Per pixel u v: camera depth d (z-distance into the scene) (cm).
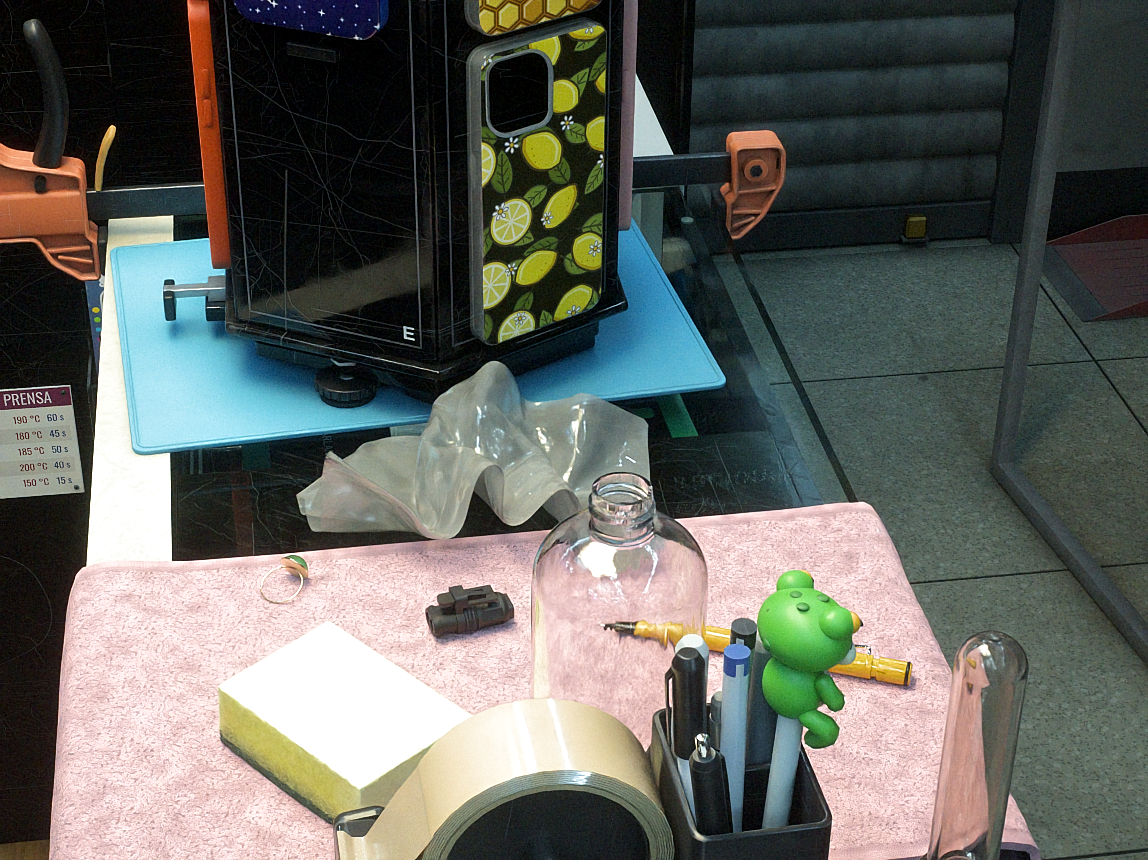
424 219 101.7
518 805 69.4
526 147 101.7
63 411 197.2
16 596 207.7
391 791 81.5
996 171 339.6
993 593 264.2
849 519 100.8
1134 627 254.3
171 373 112.0
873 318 323.5
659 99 187.7
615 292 111.9
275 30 99.5
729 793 68.3
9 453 198.7
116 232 126.3
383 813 71.4
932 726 87.9
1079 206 343.6
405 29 96.8
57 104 119.9
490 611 92.7
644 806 68.8
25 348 193.4
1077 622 259.4
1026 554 271.5
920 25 324.4
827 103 328.3
